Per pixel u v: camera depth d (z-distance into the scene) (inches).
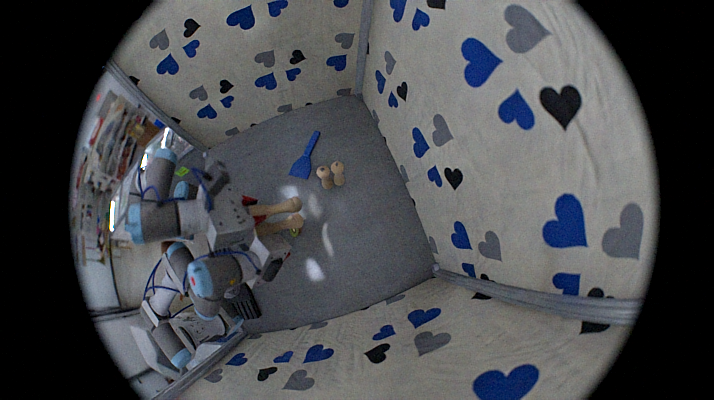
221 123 21.99
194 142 20.21
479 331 8.87
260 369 10.11
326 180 23.65
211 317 7.64
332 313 22.47
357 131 29.01
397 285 24.33
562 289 5.07
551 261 6.35
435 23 7.52
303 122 28.47
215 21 5.39
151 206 4.30
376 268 24.60
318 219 25.25
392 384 7.18
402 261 25.17
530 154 6.83
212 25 5.63
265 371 9.86
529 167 7.22
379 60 18.40
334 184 26.59
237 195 11.64
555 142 4.75
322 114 29.19
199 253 51.17
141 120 51.44
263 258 11.96
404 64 14.46
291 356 13.05
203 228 7.97
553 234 6.18
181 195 13.99
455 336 9.85
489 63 6.32
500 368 4.44
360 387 7.52
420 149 19.66
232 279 8.66
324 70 22.53
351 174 27.20
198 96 13.86
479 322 9.89
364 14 12.83
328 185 25.05
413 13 8.34
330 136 28.30
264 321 20.73
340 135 28.52
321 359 12.12
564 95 2.88
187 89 11.27
